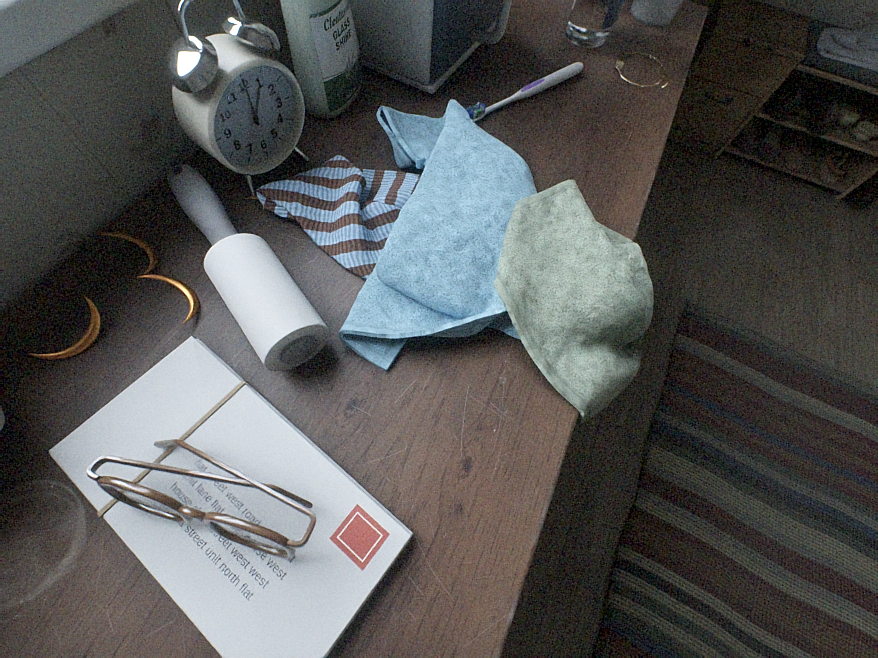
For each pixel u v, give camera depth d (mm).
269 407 276
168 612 231
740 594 1000
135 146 360
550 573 997
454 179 357
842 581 1028
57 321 307
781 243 1564
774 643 958
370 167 406
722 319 1370
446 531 260
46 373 289
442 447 284
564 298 312
